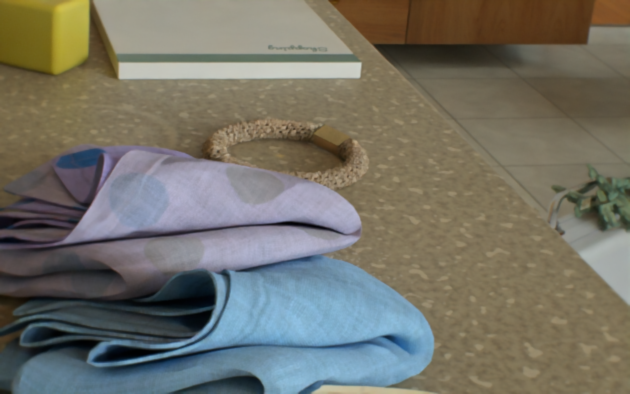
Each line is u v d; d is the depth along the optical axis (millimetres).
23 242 372
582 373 373
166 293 343
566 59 3867
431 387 360
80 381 311
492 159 3081
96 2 648
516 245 448
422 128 546
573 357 381
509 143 3187
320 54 600
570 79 3693
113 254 346
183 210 367
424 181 494
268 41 612
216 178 372
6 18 566
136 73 572
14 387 312
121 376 310
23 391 311
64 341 337
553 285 423
